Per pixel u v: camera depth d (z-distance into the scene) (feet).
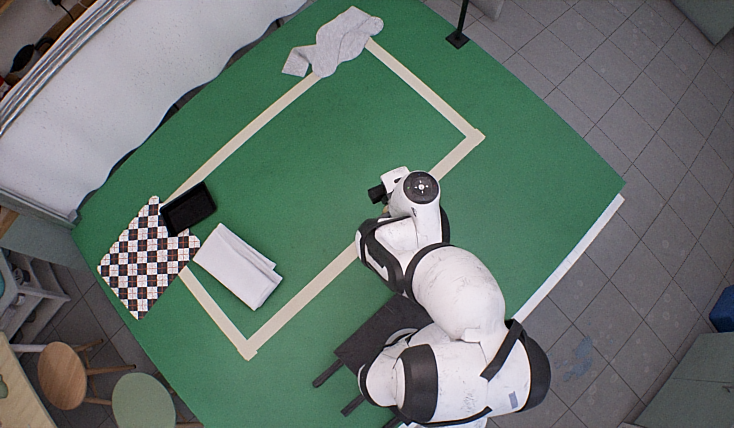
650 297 6.841
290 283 4.306
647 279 6.914
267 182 4.541
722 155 7.432
